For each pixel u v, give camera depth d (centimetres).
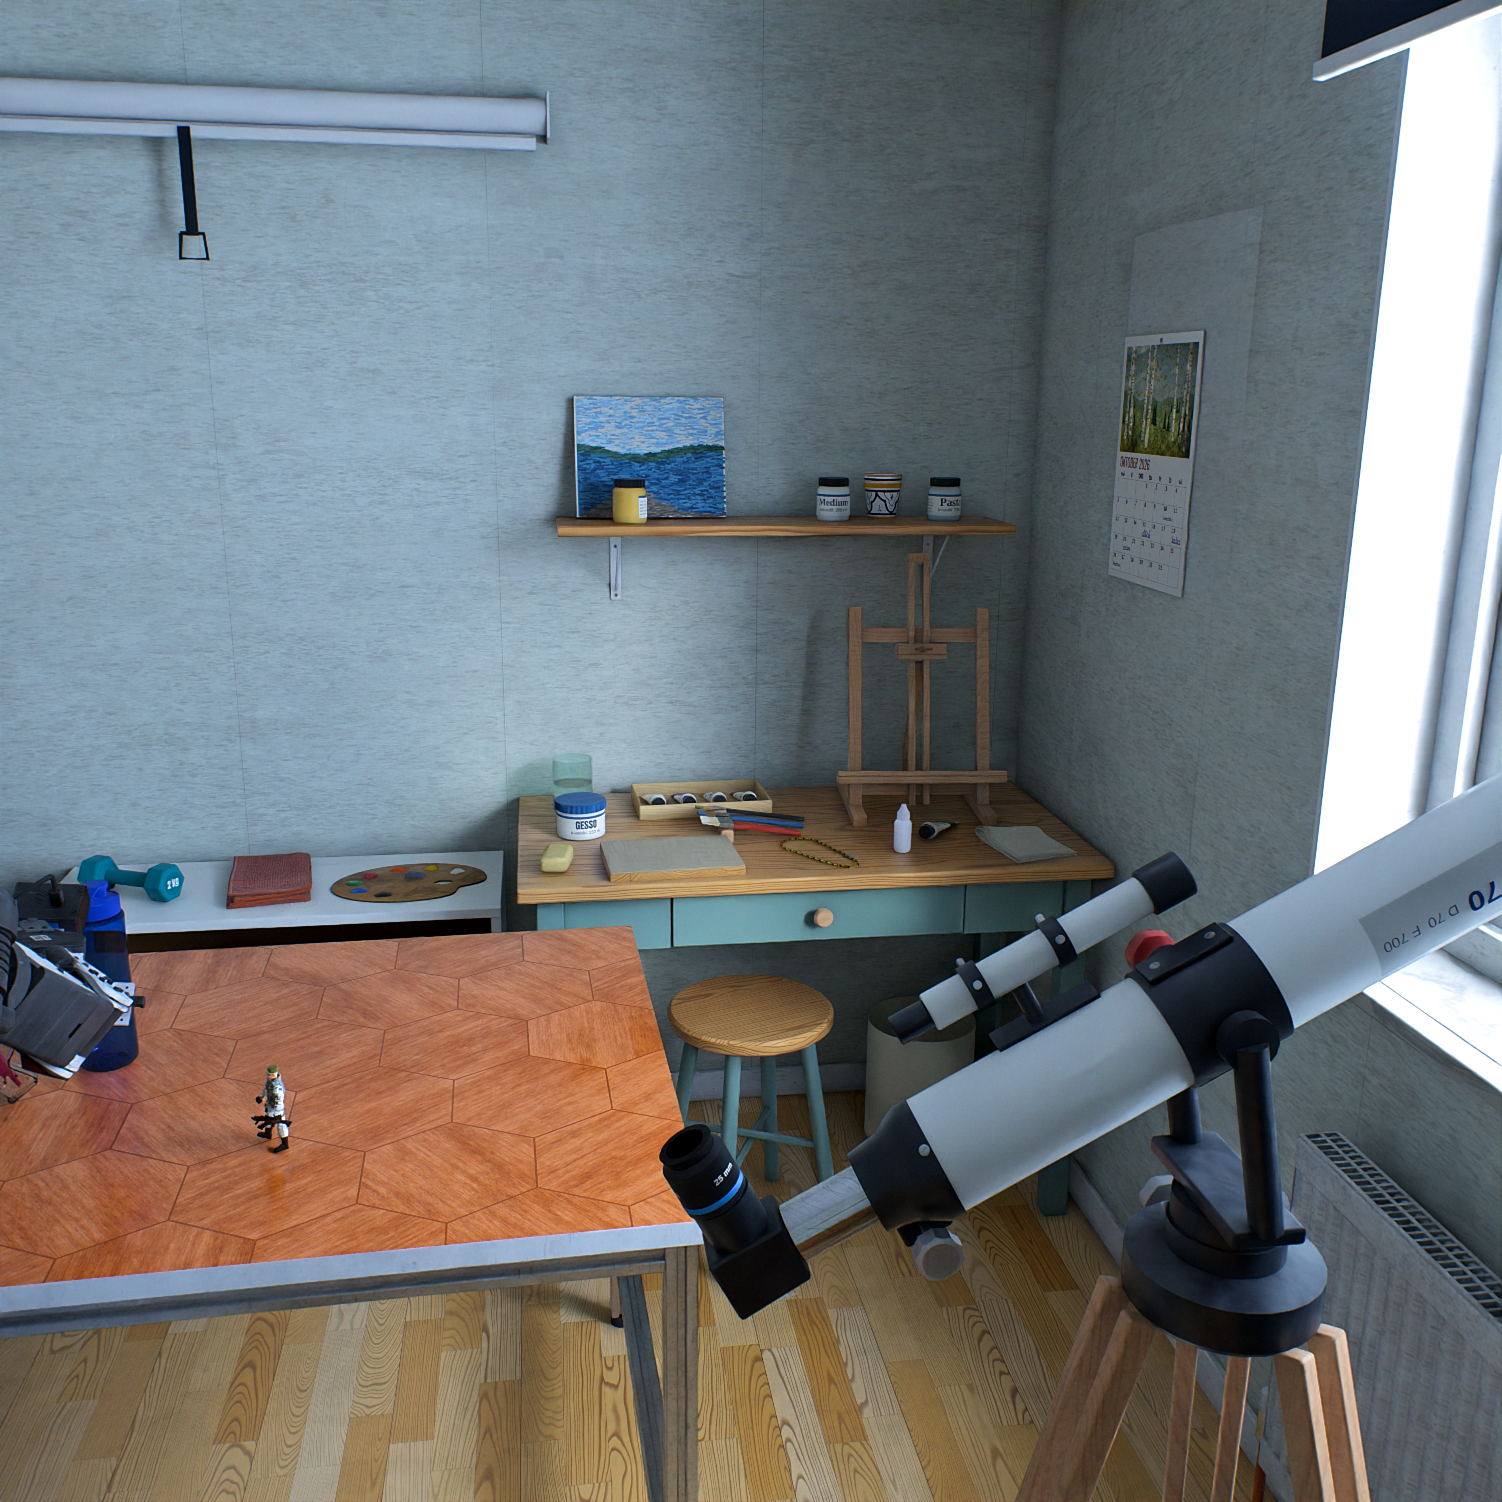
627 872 243.4
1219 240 214.3
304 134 254.4
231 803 287.5
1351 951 86.6
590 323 275.2
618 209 270.8
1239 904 213.8
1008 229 283.1
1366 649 185.0
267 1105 161.1
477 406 275.7
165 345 264.4
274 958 213.9
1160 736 239.3
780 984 270.3
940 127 276.2
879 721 304.7
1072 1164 282.0
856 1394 226.3
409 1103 171.0
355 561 279.4
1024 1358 235.2
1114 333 253.5
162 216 258.9
